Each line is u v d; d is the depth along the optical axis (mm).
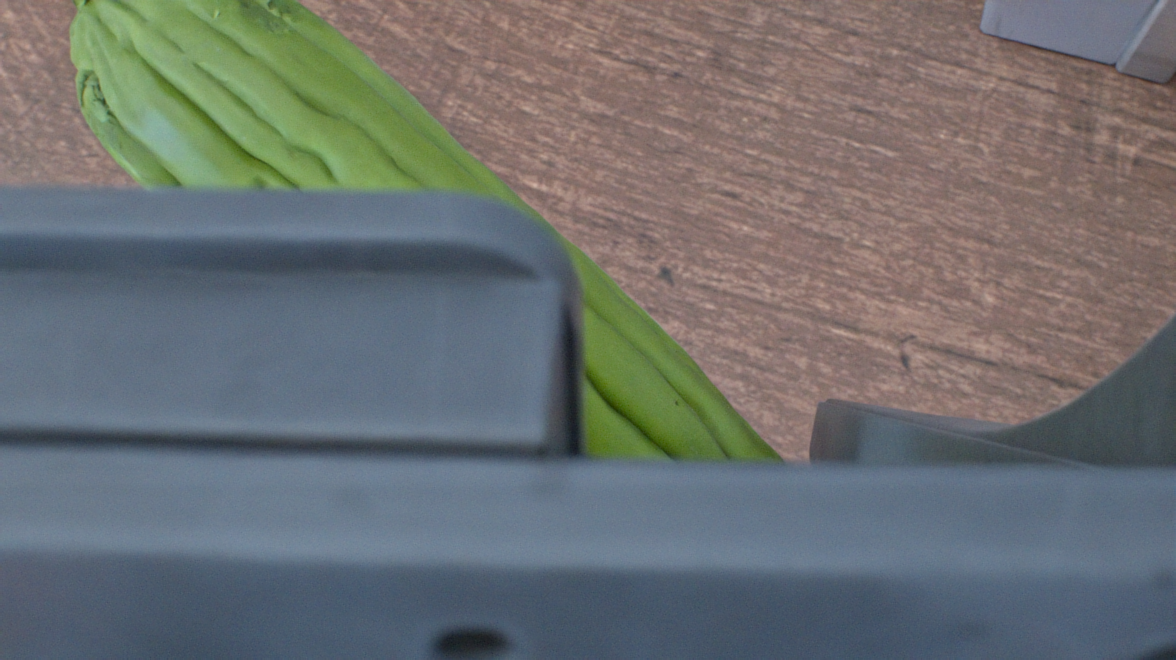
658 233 271
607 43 300
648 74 294
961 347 255
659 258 267
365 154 126
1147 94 290
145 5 126
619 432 133
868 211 273
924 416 115
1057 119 286
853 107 289
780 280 264
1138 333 256
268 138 124
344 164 125
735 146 283
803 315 259
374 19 305
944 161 280
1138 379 65
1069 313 259
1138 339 256
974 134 284
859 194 276
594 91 292
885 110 288
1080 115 287
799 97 290
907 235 270
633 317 142
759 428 246
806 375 252
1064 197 275
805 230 271
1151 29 276
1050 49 298
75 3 133
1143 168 279
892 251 268
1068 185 276
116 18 128
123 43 127
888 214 273
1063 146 282
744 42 300
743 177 278
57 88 294
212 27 125
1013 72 294
